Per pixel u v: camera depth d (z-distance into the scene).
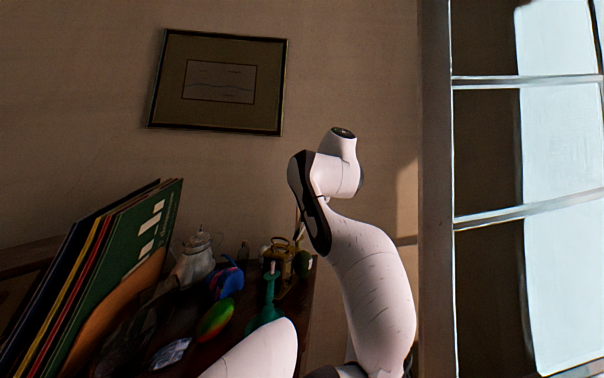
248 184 1.142
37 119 1.031
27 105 1.037
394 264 0.432
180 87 1.168
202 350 0.707
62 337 0.669
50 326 0.675
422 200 0.775
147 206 0.827
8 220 0.953
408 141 1.374
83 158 1.025
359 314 0.369
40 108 1.041
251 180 1.150
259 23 1.363
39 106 1.042
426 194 0.782
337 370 0.336
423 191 0.783
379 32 1.499
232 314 0.748
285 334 0.516
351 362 0.370
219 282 0.808
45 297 0.690
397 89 1.437
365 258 0.430
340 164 0.659
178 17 1.266
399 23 1.538
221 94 1.209
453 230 0.777
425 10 0.949
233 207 1.099
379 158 1.318
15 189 0.973
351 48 1.441
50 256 0.783
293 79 1.330
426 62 0.900
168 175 1.072
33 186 0.982
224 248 1.047
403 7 1.569
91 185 1.009
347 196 0.646
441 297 0.703
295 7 1.430
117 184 1.025
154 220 0.864
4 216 0.954
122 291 0.774
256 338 0.499
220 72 1.235
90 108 1.072
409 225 1.251
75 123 1.048
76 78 1.089
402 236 1.228
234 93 1.226
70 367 0.690
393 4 1.561
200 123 1.149
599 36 1.134
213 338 0.730
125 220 0.750
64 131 1.035
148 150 1.079
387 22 1.524
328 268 1.115
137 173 1.048
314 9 1.451
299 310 0.799
